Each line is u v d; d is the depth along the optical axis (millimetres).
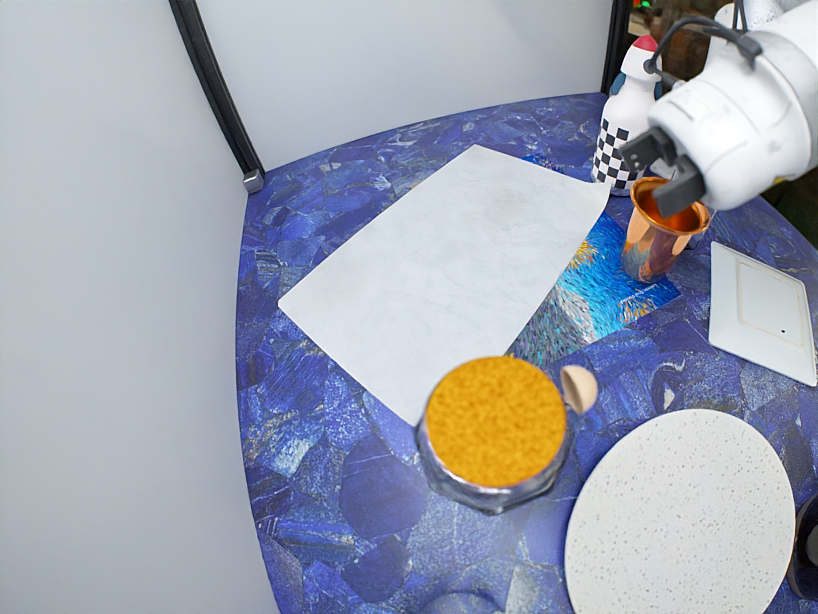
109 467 96
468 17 452
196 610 91
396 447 244
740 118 101
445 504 215
